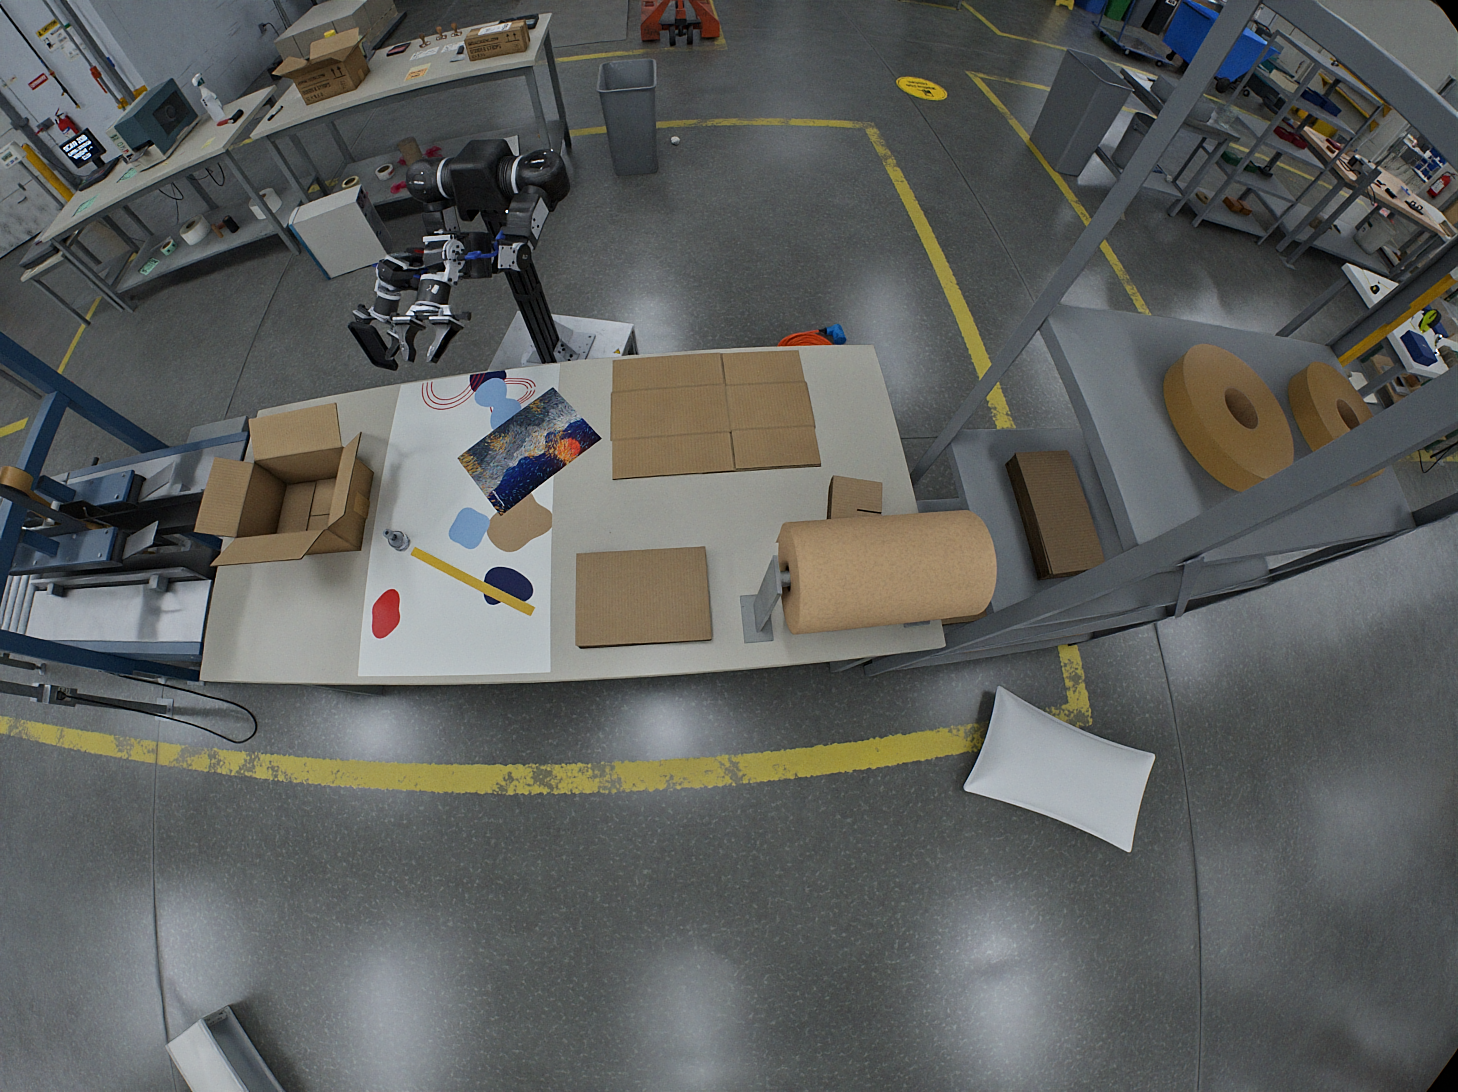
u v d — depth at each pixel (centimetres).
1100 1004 130.6
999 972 139.0
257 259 265.4
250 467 104.1
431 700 174.1
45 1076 92.2
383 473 118.5
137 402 227.7
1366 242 272.3
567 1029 135.0
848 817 161.0
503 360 167.5
